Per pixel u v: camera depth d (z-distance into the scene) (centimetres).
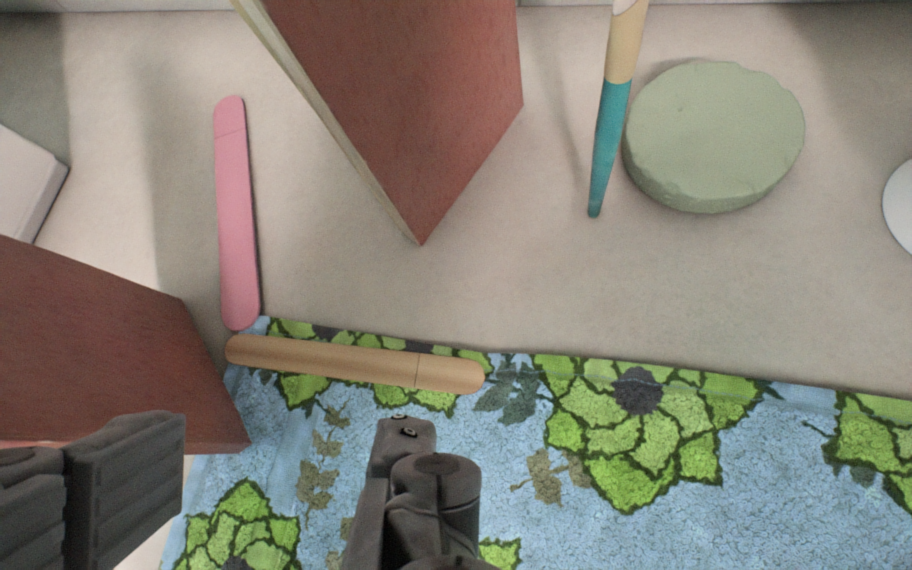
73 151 34.8
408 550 5.5
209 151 32.0
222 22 36.0
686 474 19.8
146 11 38.4
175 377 22.5
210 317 27.7
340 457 23.1
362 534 5.6
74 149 34.8
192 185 31.3
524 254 24.9
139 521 8.8
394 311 25.4
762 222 22.9
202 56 35.2
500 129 26.7
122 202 32.1
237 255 28.0
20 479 6.8
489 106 24.2
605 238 24.2
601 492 20.2
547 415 21.7
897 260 21.1
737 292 22.1
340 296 26.3
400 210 22.3
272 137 31.2
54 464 7.3
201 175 31.4
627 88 15.4
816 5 26.0
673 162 22.6
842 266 21.5
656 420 20.7
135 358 21.1
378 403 23.6
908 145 22.6
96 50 38.1
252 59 34.0
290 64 14.0
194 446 20.7
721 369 21.2
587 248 24.3
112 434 8.5
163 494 9.5
